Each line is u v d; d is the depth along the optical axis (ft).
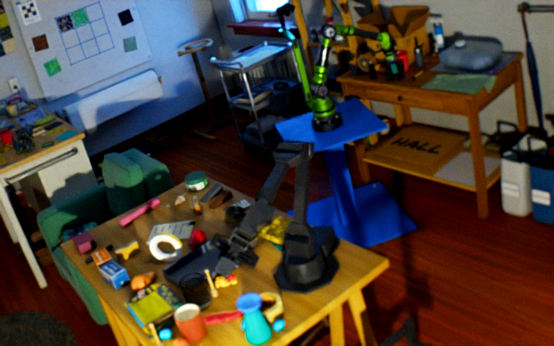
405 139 11.264
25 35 15.541
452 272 7.864
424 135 11.119
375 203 10.506
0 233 14.446
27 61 15.692
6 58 15.433
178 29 17.690
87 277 6.917
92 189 10.736
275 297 5.304
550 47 8.501
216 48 18.304
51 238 10.203
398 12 11.309
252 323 4.852
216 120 17.146
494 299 6.929
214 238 5.364
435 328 6.909
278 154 5.583
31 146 11.322
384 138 12.219
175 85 17.711
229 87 18.570
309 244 5.468
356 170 12.084
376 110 13.129
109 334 9.217
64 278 10.410
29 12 15.565
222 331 5.210
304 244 5.484
